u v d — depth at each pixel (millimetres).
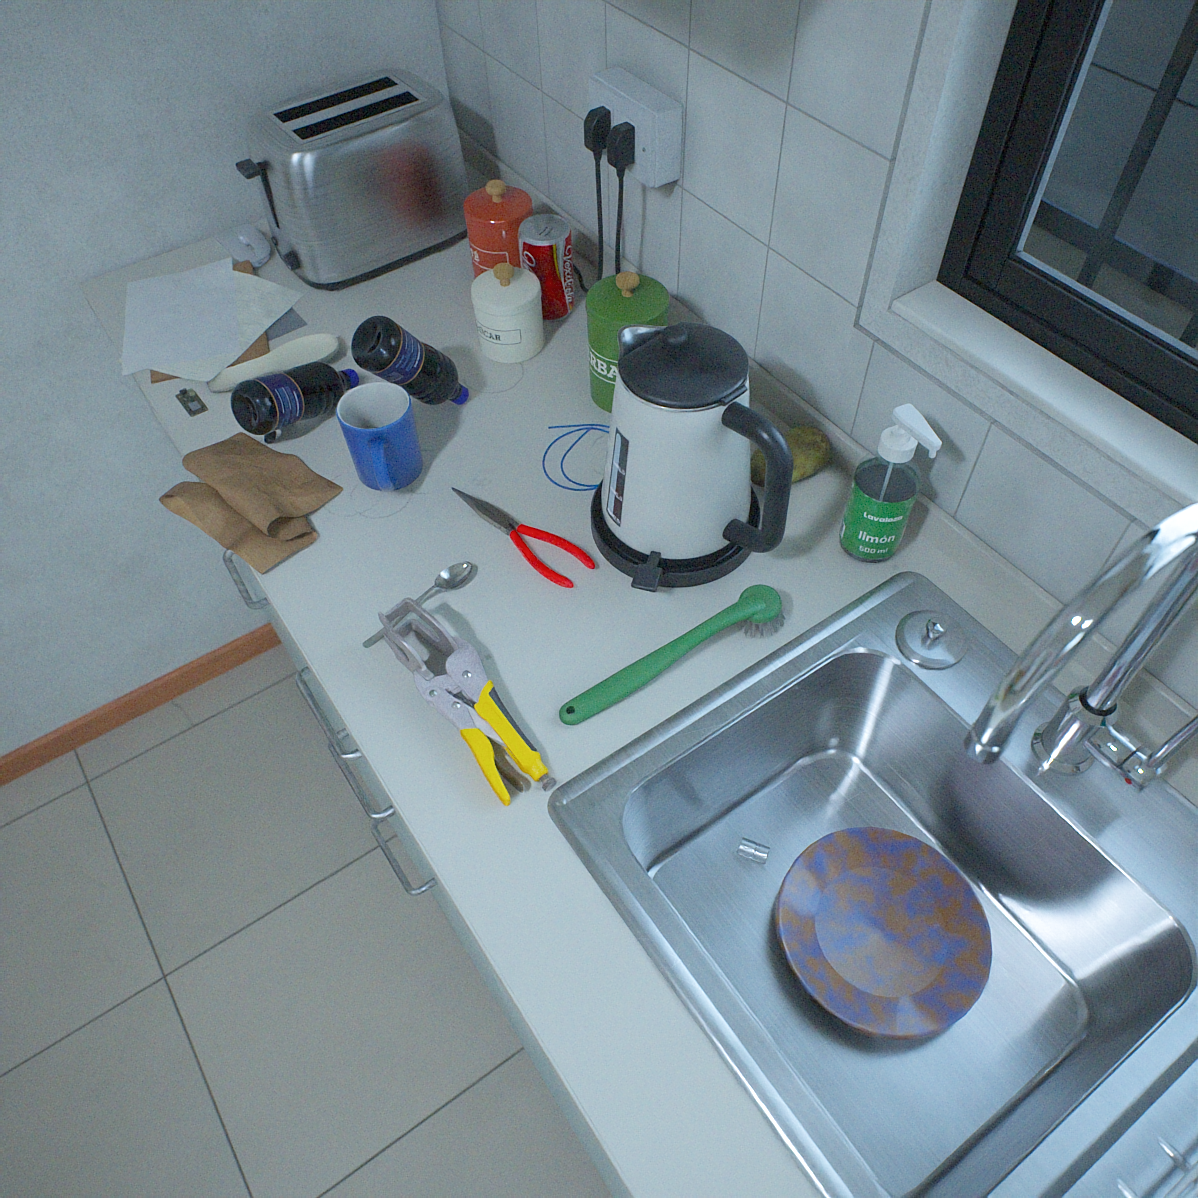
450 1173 1441
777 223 986
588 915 772
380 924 1676
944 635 920
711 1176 659
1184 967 750
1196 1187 587
